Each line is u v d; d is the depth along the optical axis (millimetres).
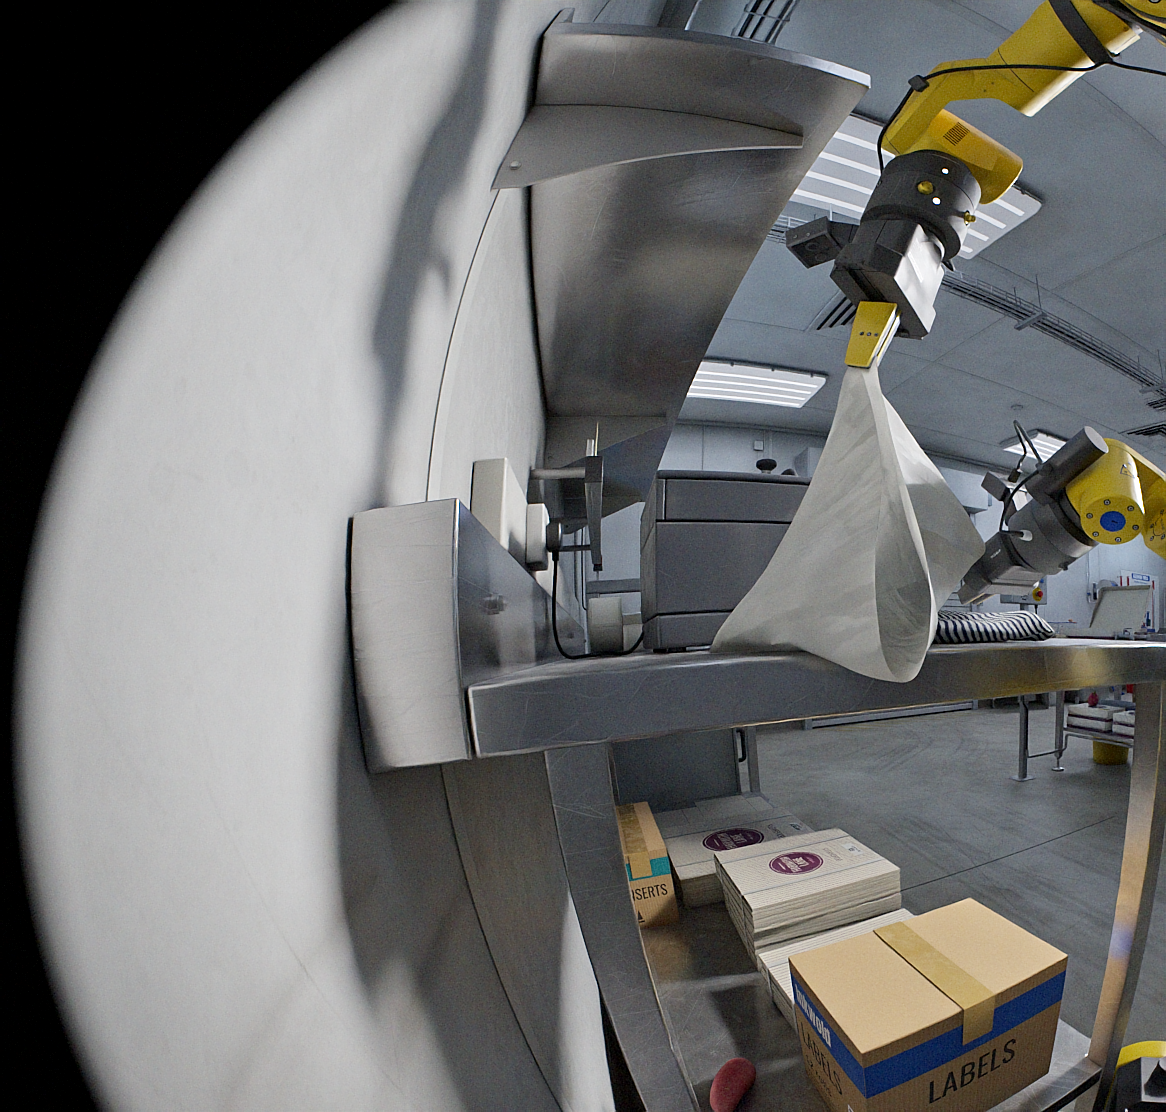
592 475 782
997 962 657
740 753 4127
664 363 818
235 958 61
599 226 398
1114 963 678
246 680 87
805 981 627
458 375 288
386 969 163
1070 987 1246
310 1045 84
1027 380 3560
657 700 269
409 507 178
